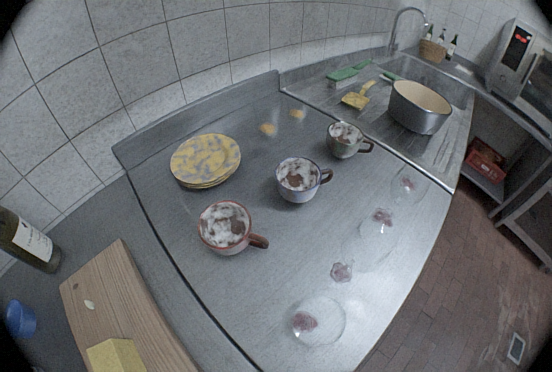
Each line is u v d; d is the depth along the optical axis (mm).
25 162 244
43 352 159
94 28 236
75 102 288
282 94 682
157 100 438
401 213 396
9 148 201
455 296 994
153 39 340
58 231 335
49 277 263
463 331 834
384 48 1090
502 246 1171
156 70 391
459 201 1481
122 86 353
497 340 719
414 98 670
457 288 1026
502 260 1094
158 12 307
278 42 585
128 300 256
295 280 317
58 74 230
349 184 442
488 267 1081
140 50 335
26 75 176
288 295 302
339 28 729
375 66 936
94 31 239
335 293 302
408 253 340
